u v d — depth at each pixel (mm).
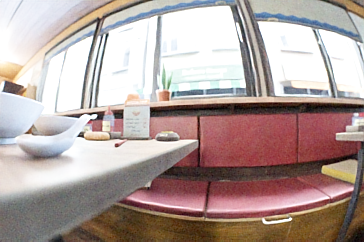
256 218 413
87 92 1247
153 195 613
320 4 675
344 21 578
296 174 710
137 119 546
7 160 58
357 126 273
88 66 1319
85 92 1298
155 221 527
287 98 671
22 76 2233
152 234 525
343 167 454
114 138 559
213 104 812
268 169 800
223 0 961
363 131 254
